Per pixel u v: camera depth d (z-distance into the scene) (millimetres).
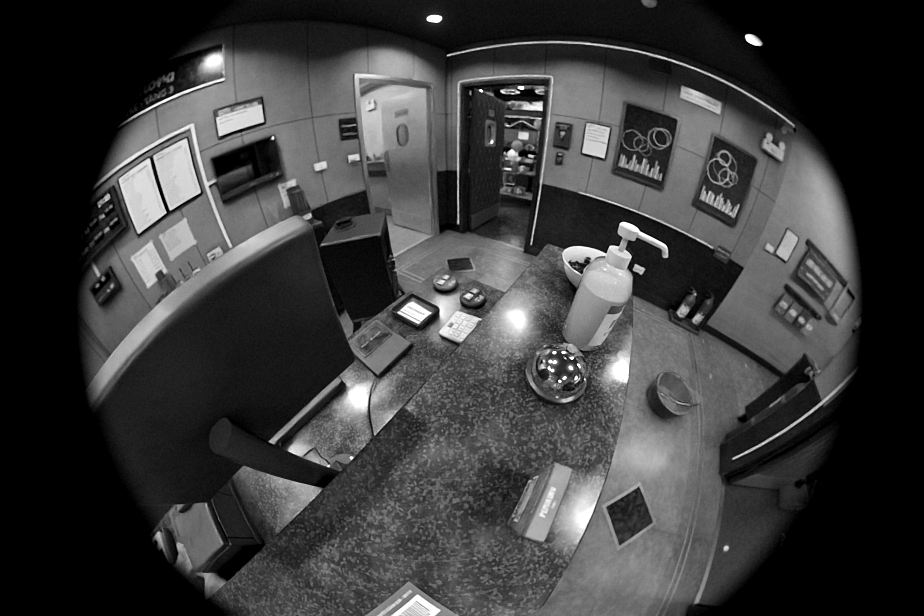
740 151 670
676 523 548
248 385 134
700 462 789
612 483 874
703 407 1101
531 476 177
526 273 466
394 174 2890
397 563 111
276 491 244
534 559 117
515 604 80
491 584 99
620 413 230
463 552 126
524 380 277
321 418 391
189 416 73
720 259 1323
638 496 771
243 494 207
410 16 793
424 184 2690
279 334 149
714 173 981
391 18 774
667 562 374
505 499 168
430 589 93
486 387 269
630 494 795
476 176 2804
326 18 519
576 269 413
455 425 231
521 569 110
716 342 1610
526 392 263
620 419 224
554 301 398
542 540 92
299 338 176
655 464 894
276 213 1195
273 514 204
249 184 935
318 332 198
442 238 3107
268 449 144
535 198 2313
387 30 957
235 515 145
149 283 458
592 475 178
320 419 389
